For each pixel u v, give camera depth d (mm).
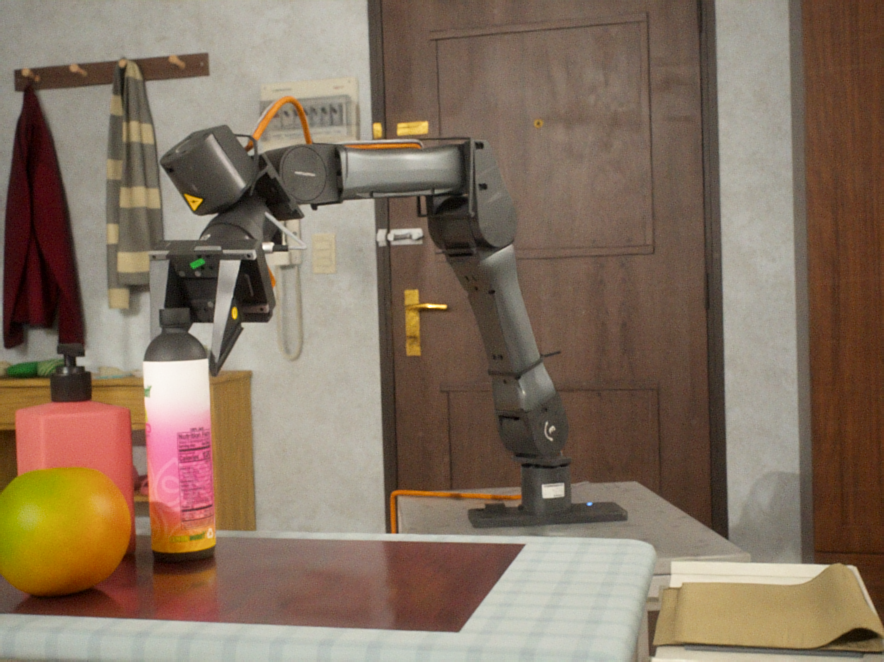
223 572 912
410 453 3450
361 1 3436
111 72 3626
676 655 740
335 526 3517
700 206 3219
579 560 916
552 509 1373
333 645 720
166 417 943
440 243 1323
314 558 950
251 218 1081
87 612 808
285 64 3502
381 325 3454
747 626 772
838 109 2612
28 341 3751
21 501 823
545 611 775
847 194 2614
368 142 1269
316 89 3433
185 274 1018
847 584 811
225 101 3553
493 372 1360
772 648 738
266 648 727
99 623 781
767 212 3176
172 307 1015
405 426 3451
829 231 2619
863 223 2608
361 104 3448
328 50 3467
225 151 1065
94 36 3654
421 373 3433
